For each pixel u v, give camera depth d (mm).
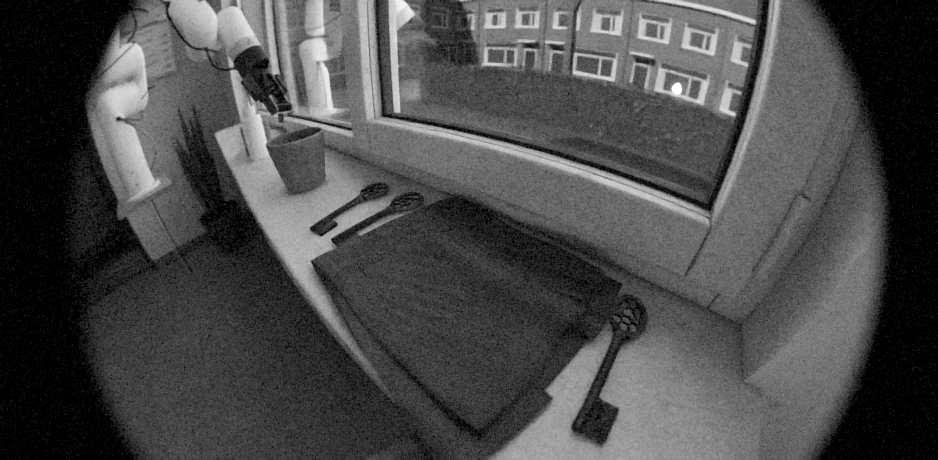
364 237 305
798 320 119
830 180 108
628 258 275
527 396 172
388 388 170
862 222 71
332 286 243
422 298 242
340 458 721
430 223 322
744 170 150
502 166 303
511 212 355
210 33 308
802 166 114
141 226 1187
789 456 126
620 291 261
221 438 648
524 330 217
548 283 259
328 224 339
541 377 187
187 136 1204
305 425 797
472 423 150
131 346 799
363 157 534
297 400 875
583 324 218
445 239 297
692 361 186
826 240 110
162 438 523
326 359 1057
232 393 822
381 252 290
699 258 203
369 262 278
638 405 162
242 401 808
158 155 1176
